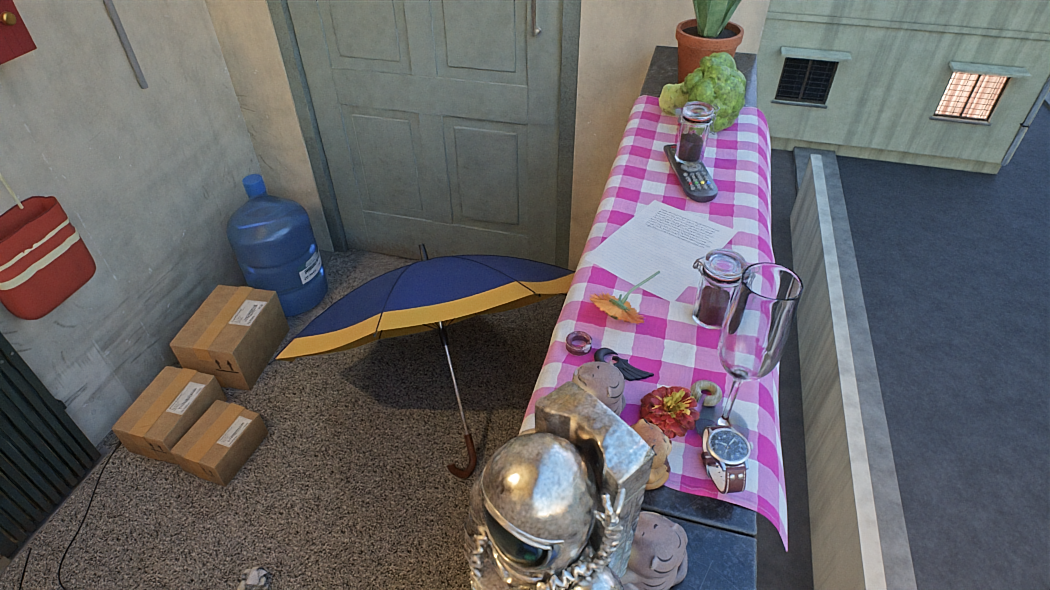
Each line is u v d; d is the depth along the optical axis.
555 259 2.132
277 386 1.917
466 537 0.455
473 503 0.398
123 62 1.630
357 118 2.021
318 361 1.992
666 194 1.040
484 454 1.715
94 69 1.554
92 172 1.601
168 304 1.936
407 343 2.044
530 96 1.791
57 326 1.581
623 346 0.779
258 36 1.887
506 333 2.068
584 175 1.877
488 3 1.653
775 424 0.722
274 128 2.107
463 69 1.806
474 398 1.864
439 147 1.999
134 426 1.669
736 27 1.305
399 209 2.236
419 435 1.767
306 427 1.797
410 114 1.959
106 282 1.701
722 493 0.602
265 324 1.951
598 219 0.987
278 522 1.575
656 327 0.803
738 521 0.601
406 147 2.040
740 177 1.072
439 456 1.713
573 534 0.314
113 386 1.785
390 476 1.669
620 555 0.388
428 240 2.283
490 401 1.854
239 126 2.104
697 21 1.281
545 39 1.669
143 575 1.477
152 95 1.738
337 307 1.504
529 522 0.306
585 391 0.352
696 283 0.866
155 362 1.926
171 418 1.689
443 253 2.304
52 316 1.563
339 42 1.858
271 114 2.071
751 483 0.630
